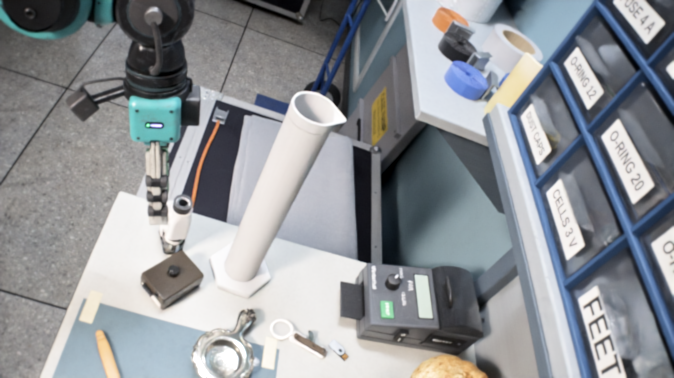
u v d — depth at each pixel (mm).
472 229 1115
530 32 1113
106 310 690
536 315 411
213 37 2774
